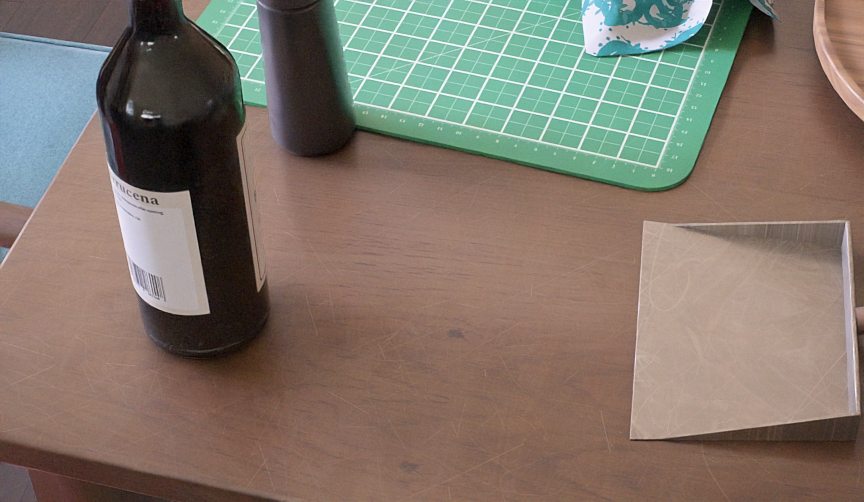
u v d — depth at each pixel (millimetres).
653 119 1121
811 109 1129
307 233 1060
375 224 1064
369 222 1065
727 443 934
